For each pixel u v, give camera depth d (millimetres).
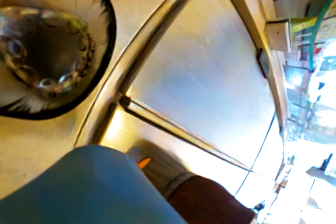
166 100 248
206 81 291
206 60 277
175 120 270
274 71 495
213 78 301
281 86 607
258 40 396
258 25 350
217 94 322
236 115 396
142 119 229
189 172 328
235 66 339
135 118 224
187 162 322
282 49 410
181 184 287
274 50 443
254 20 332
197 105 293
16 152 121
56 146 148
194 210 231
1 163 117
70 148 161
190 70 261
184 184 284
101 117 219
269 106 572
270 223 5082
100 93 210
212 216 212
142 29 218
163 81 235
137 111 216
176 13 217
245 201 871
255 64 404
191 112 288
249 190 805
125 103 215
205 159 361
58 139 149
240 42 332
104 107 218
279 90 592
